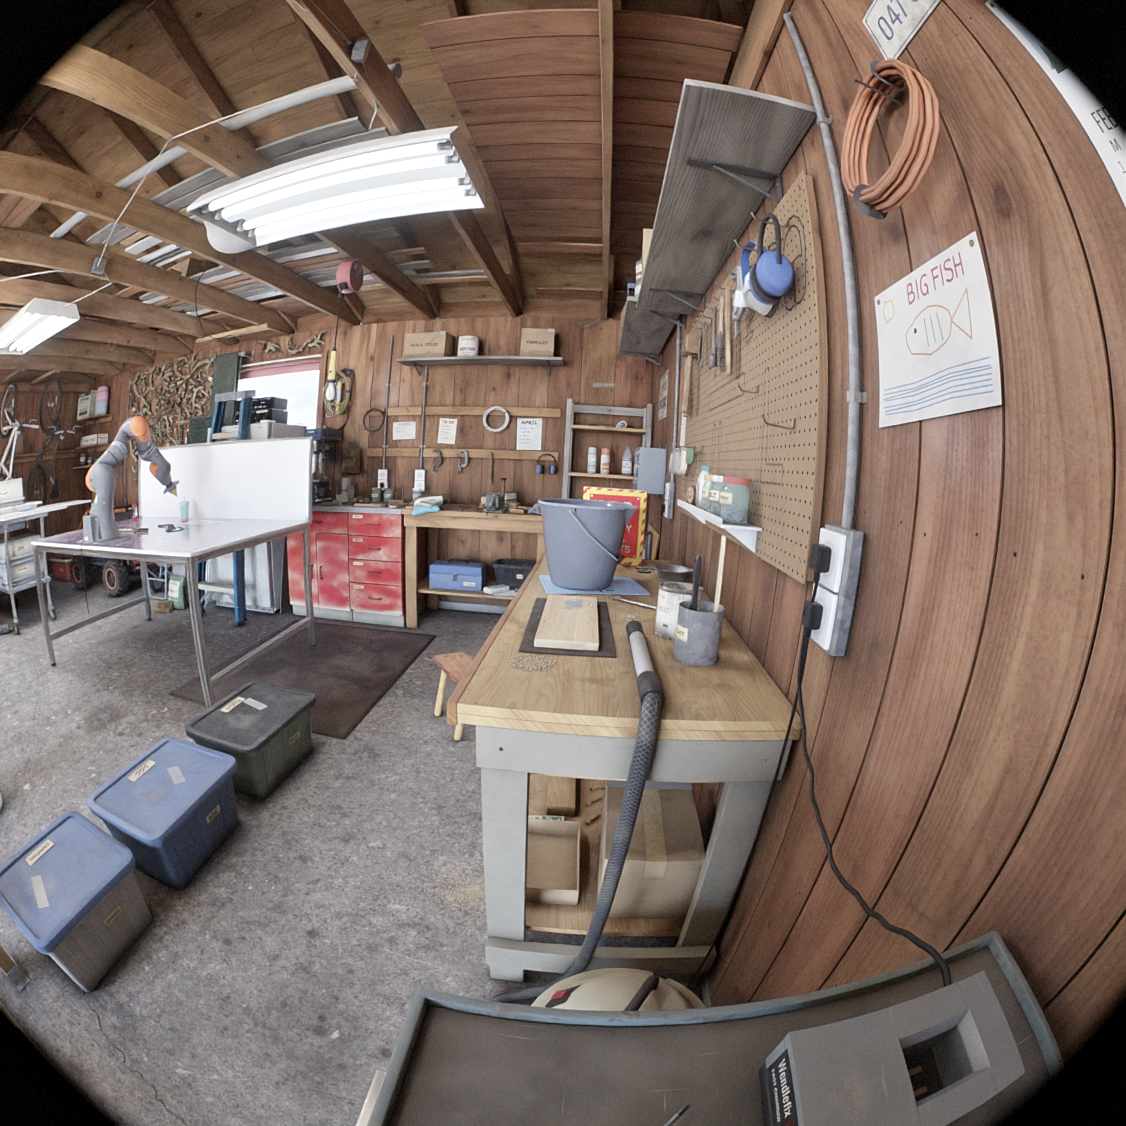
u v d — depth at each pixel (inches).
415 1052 7.67
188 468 126.57
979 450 15.34
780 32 22.34
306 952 40.30
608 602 61.79
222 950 35.89
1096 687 8.16
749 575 49.40
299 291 123.89
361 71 35.46
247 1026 26.79
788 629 37.65
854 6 10.43
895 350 21.35
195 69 41.51
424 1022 8.74
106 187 41.60
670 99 49.56
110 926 27.03
